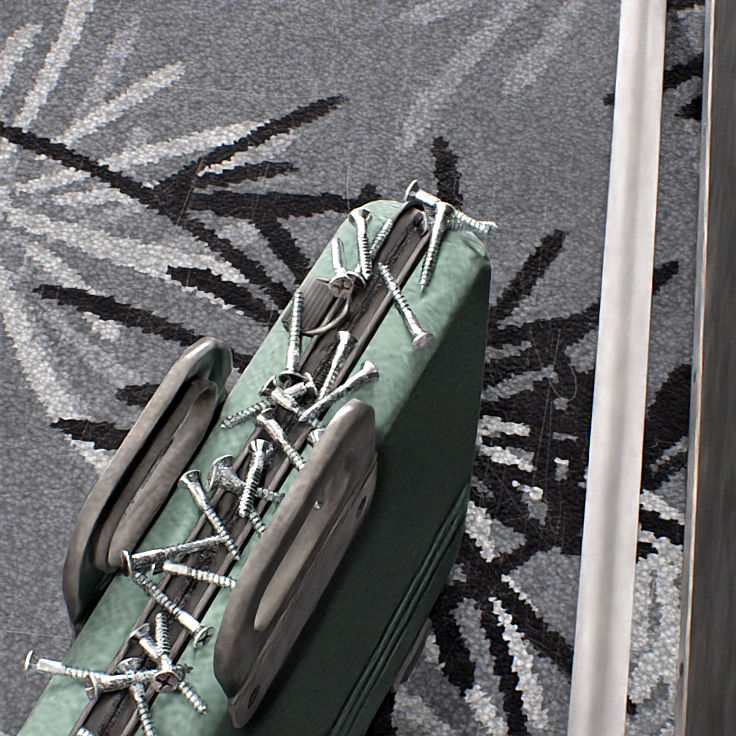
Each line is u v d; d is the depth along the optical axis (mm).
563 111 1390
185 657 798
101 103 1390
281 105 1390
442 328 903
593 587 1158
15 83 1400
